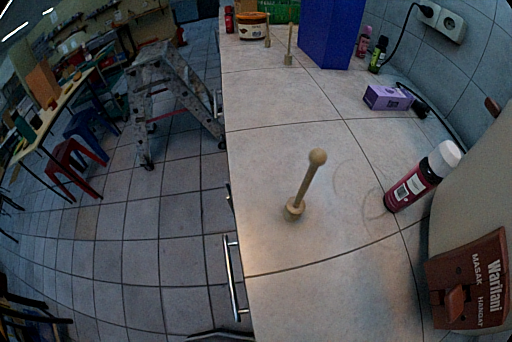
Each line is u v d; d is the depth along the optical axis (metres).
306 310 0.141
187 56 2.449
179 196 1.137
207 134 1.434
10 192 1.078
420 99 0.345
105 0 1.423
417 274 0.143
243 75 0.363
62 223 0.967
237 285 0.847
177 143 1.392
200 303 0.785
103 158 1.274
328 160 0.236
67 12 1.106
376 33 0.466
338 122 0.278
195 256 0.931
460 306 0.051
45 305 0.473
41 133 0.508
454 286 0.068
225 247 0.312
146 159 1.196
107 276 0.807
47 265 0.722
